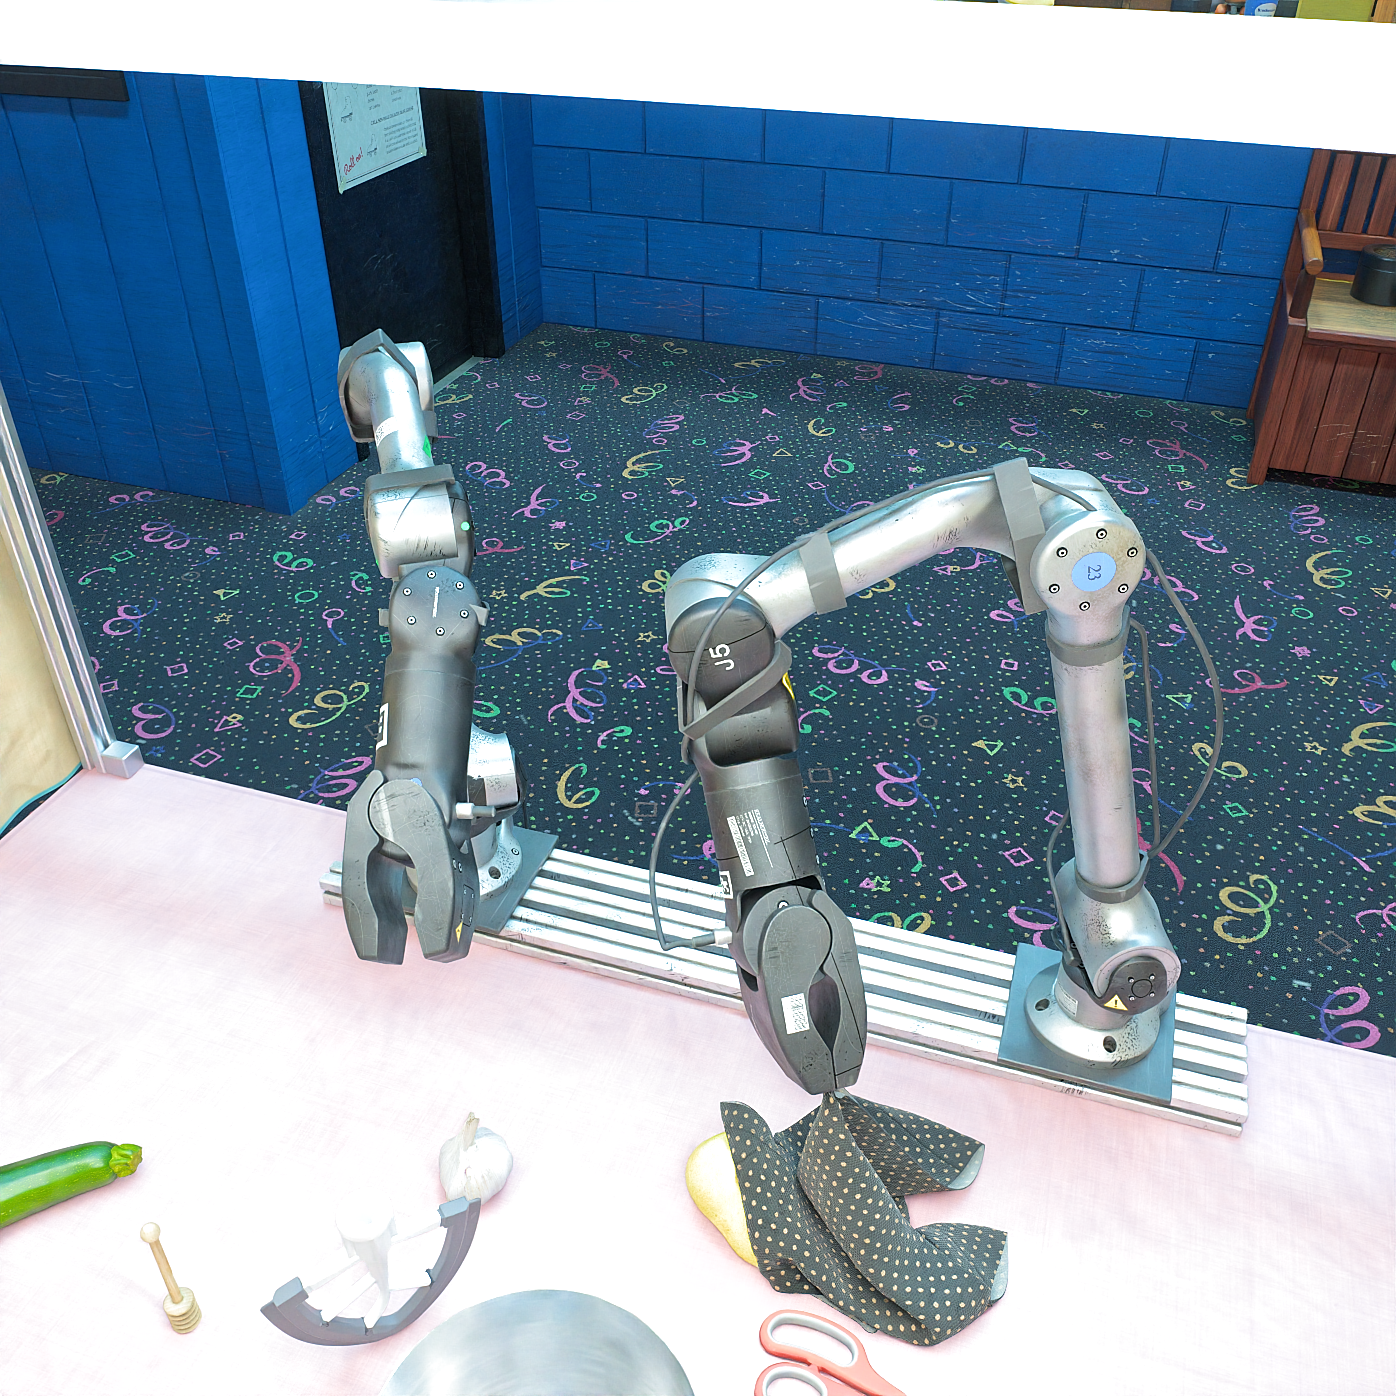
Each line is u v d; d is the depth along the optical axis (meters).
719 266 4.318
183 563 3.198
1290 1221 0.932
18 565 1.222
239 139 2.947
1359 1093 1.025
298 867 1.245
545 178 4.352
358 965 1.140
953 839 2.349
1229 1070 1.009
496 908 1.148
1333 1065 1.048
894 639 2.906
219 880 1.230
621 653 2.859
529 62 0.252
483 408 4.005
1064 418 3.940
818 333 4.332
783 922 0.798
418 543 0.923
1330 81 0.211
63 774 1.348
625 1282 0.896
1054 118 0.227
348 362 1.048
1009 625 2.955
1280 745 2.580
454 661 0.905
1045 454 3.724
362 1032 1.078
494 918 1.138
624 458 3.700
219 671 2.802
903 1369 0.845
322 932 1.174
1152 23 0.228
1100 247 3.881
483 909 1.147
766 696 0.806
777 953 0.796
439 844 0.854
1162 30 0.221
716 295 4.379
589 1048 1.065
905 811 2.414
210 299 3.121
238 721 2.650
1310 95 0.213
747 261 4.276
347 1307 0.880
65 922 1.183
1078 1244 0.919
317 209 3.274
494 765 1.111
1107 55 0.219
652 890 0.862
